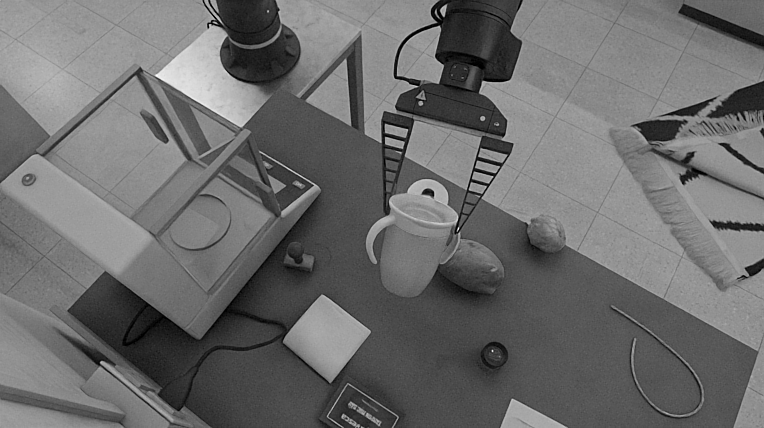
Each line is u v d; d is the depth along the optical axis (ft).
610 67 7.027
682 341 2.831
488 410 2.683
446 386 2.739
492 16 1.998
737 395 2.702
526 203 6.102
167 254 2.114
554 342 2.836
